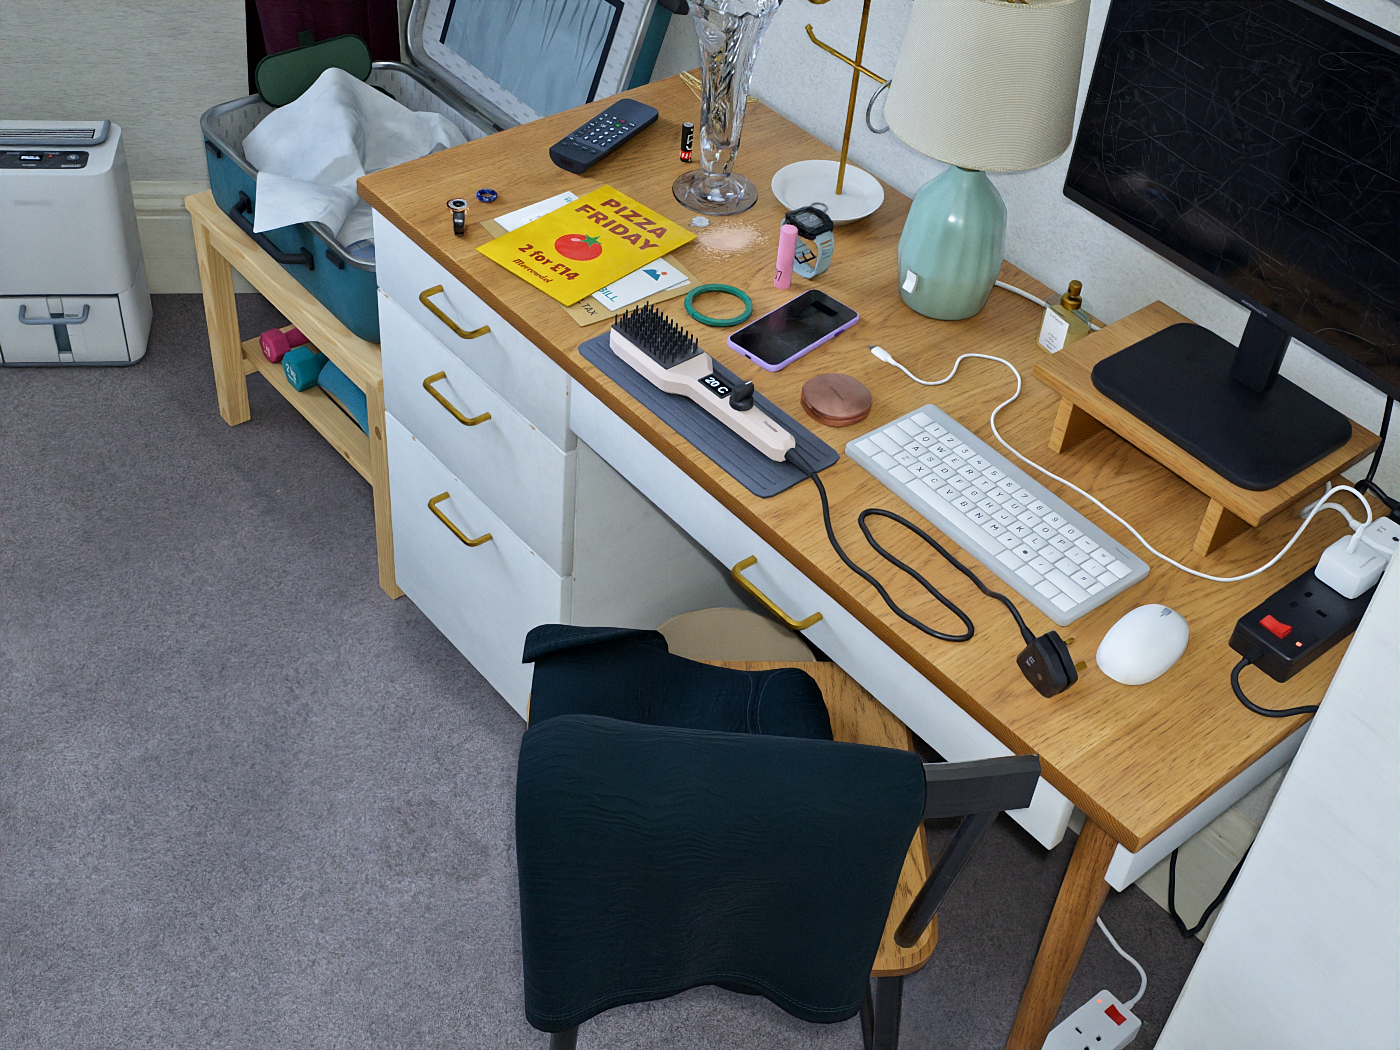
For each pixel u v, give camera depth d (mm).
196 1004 2022
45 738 2298
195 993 2033
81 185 2650
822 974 1383
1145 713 1469
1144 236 1652
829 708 1847
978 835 1432
